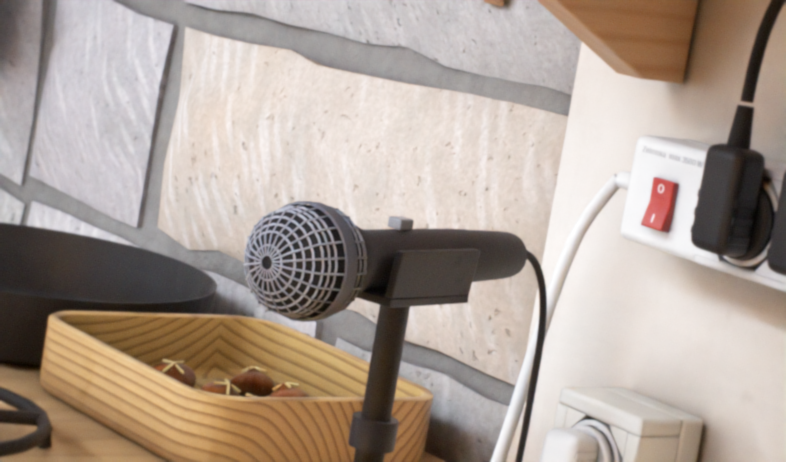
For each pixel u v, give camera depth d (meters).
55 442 1.230
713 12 1.192
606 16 1.157
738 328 1.167
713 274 1.183
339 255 0.960
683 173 1.140
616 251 1.242
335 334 1.487
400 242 1.014
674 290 1.205
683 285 1.200
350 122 1.456
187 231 1.624
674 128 1.211
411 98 1.425
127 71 1.680
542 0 1.148
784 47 1.151
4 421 1.201
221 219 1.582
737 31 1.177
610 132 1.250
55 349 1.324
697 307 1.191
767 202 1.090
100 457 1.215
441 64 1.413
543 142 1.323
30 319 1.371
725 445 1.170
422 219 1.385
